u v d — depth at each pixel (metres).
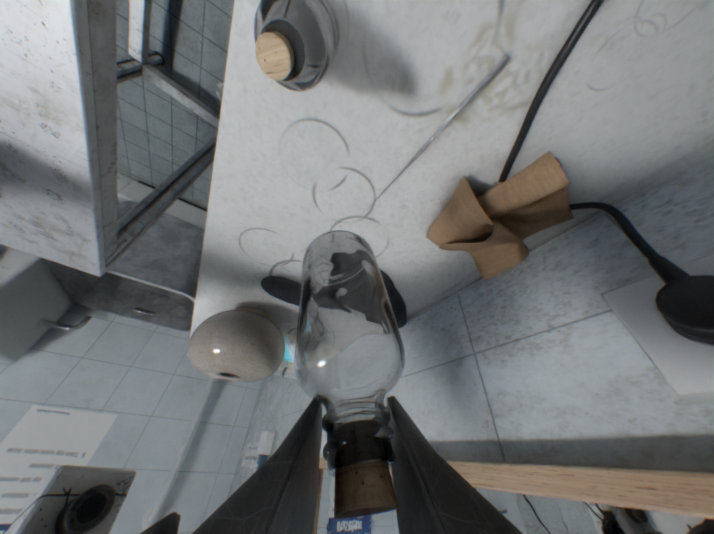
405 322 0.458
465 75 0.178
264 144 0.226
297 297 0.428
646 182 0.232
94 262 0.457
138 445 1.113
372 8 0.155
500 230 0.200
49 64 0.223
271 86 0.191
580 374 0.231
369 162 0.233
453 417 0.324
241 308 0.466
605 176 0.230
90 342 1.211
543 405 0.246
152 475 1.088
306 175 0.248
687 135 0.200
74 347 1.174
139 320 1.314
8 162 0.304
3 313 0.872
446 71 0.177
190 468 1.159
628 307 0.194
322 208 0.279
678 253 0.207
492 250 0.257
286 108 0.202
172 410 1.234
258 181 0.257
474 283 0.369
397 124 0.206
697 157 0.212
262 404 1.271
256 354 0.391
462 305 0.381
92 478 0.126
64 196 0.340
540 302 0.285
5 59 0.223
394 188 0.253
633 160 0.217
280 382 1.132
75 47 0.212
